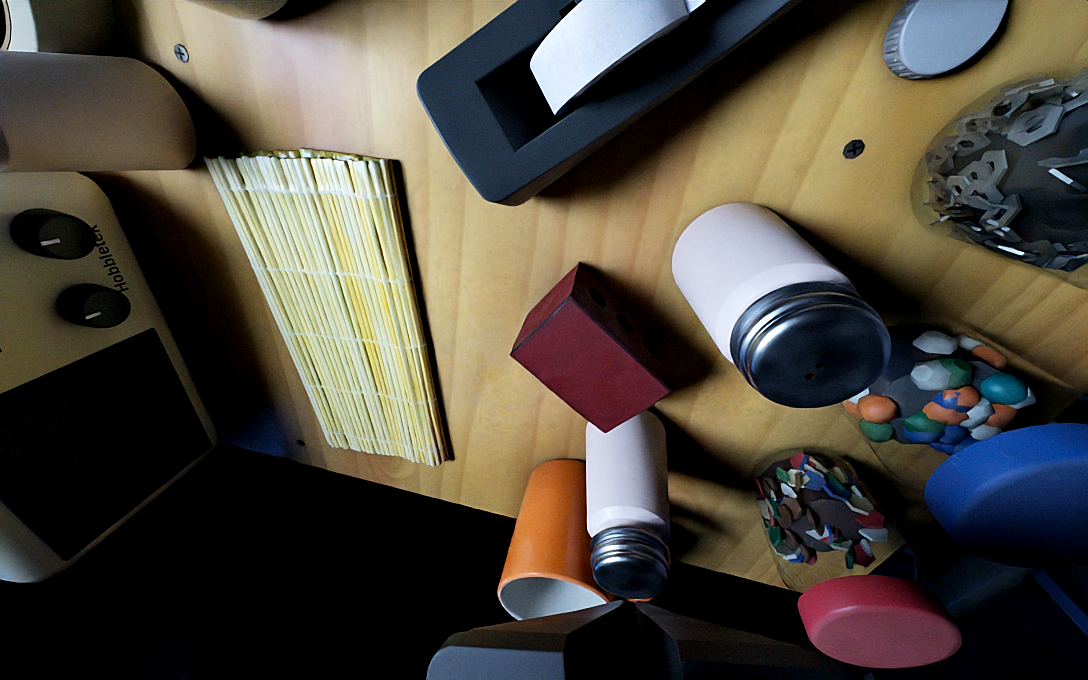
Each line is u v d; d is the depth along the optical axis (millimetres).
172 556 1930
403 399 291
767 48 156
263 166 215
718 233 162
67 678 1261
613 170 190
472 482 344
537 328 187
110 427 262
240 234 242
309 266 246
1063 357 194
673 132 177
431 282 244
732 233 154
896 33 140
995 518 133
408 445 314
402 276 236
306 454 373
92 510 262
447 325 259
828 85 158
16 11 172
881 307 199
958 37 136
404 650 3041
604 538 190
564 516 254
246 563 2462
